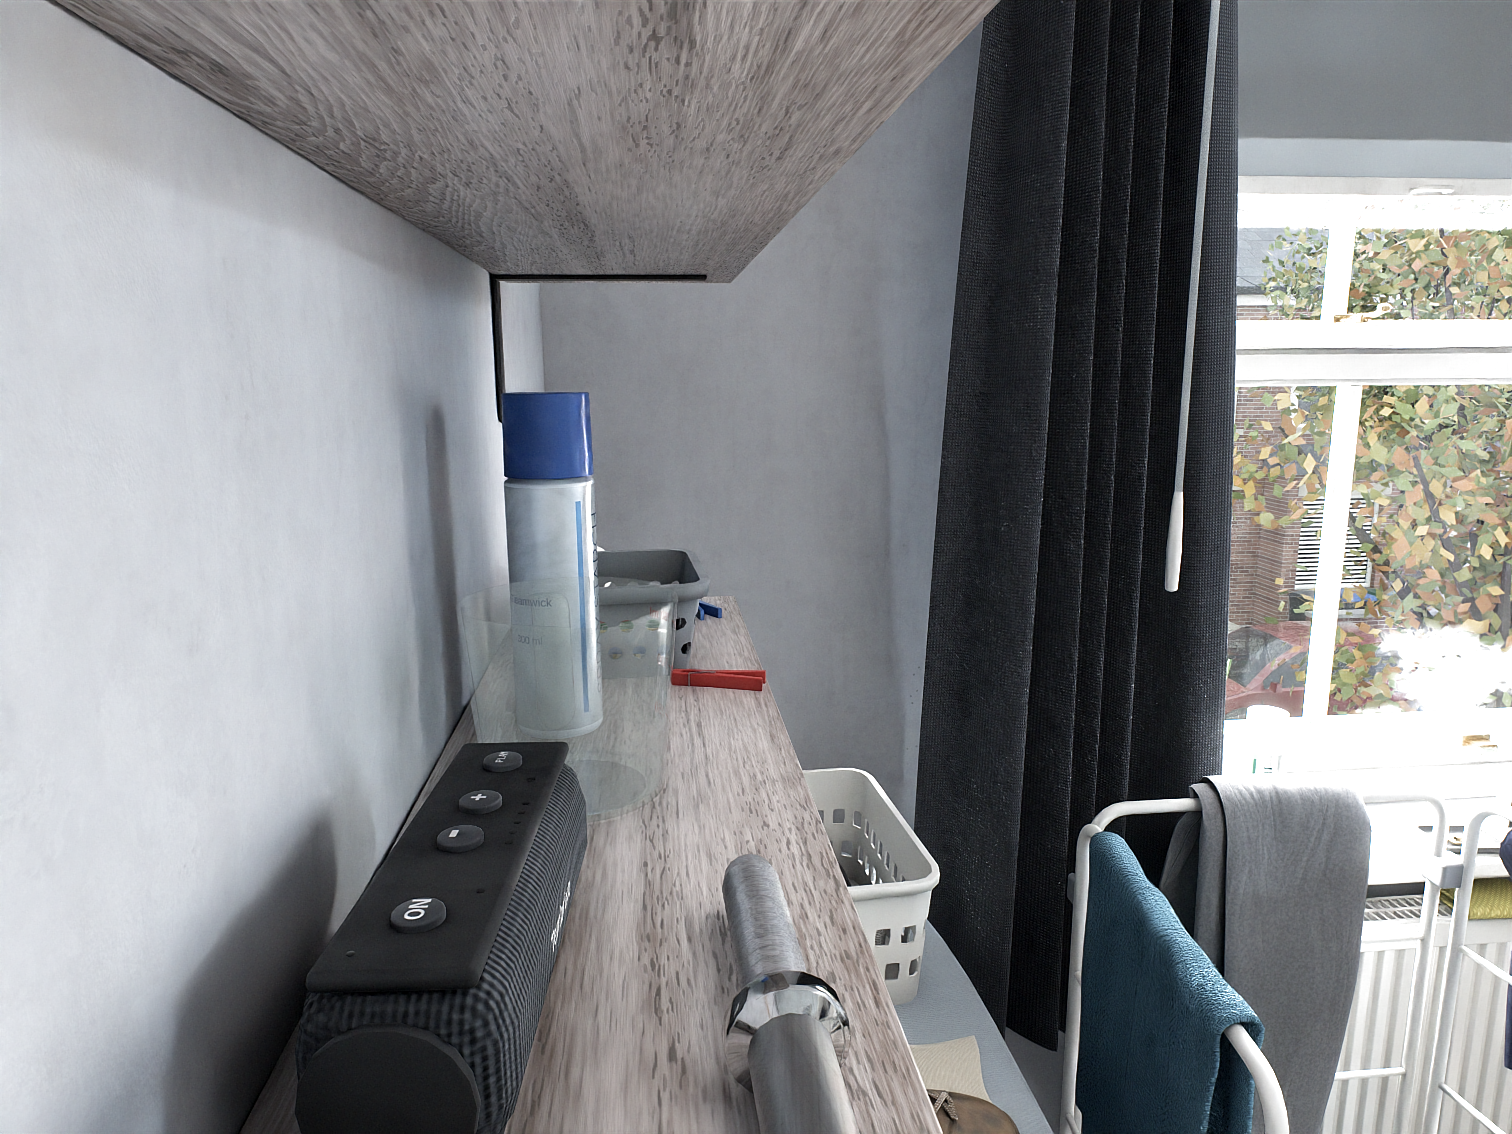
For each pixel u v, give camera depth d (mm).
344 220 453
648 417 1333
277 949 351
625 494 1350
